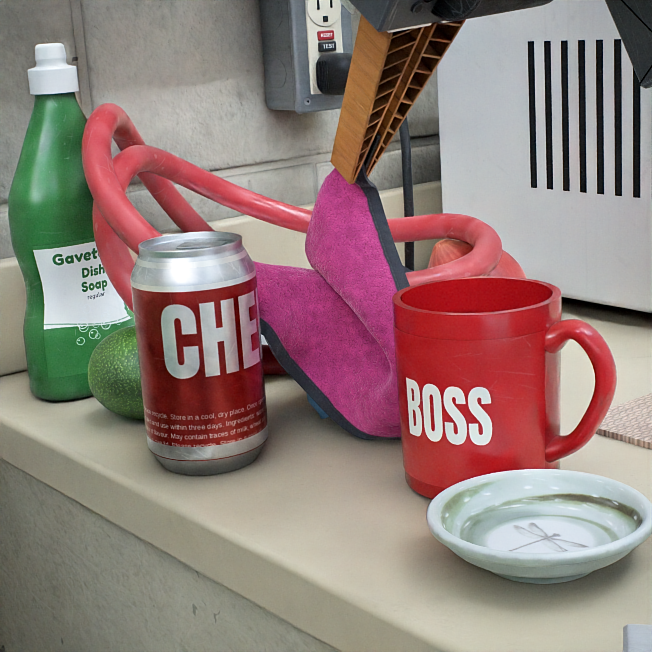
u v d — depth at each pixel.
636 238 0.880
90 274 0.802
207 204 0.982
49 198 0.776
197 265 0.633
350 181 0.675
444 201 1.027
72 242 0.787
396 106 0.644
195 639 0.659
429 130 1.114
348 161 0.668
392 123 0.662
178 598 0.665
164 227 0.961
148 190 0.922
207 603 0.641
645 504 0.533
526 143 0.943
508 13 0.931
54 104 0.780
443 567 0.539
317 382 0.705
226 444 0.655
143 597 0.699
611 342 0.865
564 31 0.893
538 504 0.571
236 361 0.649
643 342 0.860
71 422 0.768
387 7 0.541
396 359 0.615
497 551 0.497
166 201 0.925
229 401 0.651
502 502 0.572
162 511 0.637
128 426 0.753
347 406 0.698
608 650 0.463
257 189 1.009
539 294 0.628
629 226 0.883
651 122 0.850
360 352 0.699
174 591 0.667
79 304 0.800
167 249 0.655
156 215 0.955
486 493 0.573
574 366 0.816
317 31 0.957
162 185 0.918
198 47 0.954
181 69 0.948
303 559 0.556
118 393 0.736
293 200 1.033
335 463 0.670
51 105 0.780
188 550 0.624
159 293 0.635
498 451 0.590
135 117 0.931
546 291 0.621
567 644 0.469
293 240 1.014
